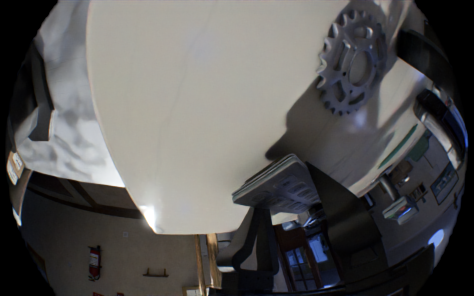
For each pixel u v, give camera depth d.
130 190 0.102
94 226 1.342
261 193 0.095
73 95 0.105
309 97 0.073
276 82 0.064
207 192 0.124
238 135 0.084
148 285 1.145
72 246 0.909
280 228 2.194
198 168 0.098
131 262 1.277
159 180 0.100
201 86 0.059
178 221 0.170
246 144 0.090
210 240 0.289
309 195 0.127
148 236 1.656
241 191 0.096
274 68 0.058
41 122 0.088
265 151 0.099
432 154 1.512
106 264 1.068
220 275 0.235
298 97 0.072
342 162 0.145
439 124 0.053
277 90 0.067
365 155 0.154
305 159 0.118
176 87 0.056
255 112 0.075
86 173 0.204
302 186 0.104
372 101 0.083
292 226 0.644
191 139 0.079
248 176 0.118
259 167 0.112
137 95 0.053
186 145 0.081
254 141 0.090
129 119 0.060
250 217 0.110
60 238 0.832
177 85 0.056
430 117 0.068
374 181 0.314
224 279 0.078
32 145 0.100
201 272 0.515
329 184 0.071
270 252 0.099
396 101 0.088
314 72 0.062
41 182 0.839
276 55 0.054
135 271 1.211
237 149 0.092
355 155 0.143
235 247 0.092
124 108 0.055
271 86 0.065
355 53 0.050
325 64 0.056
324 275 3.947
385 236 2.574
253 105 0.071
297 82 0.065
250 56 0.053
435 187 1.269
